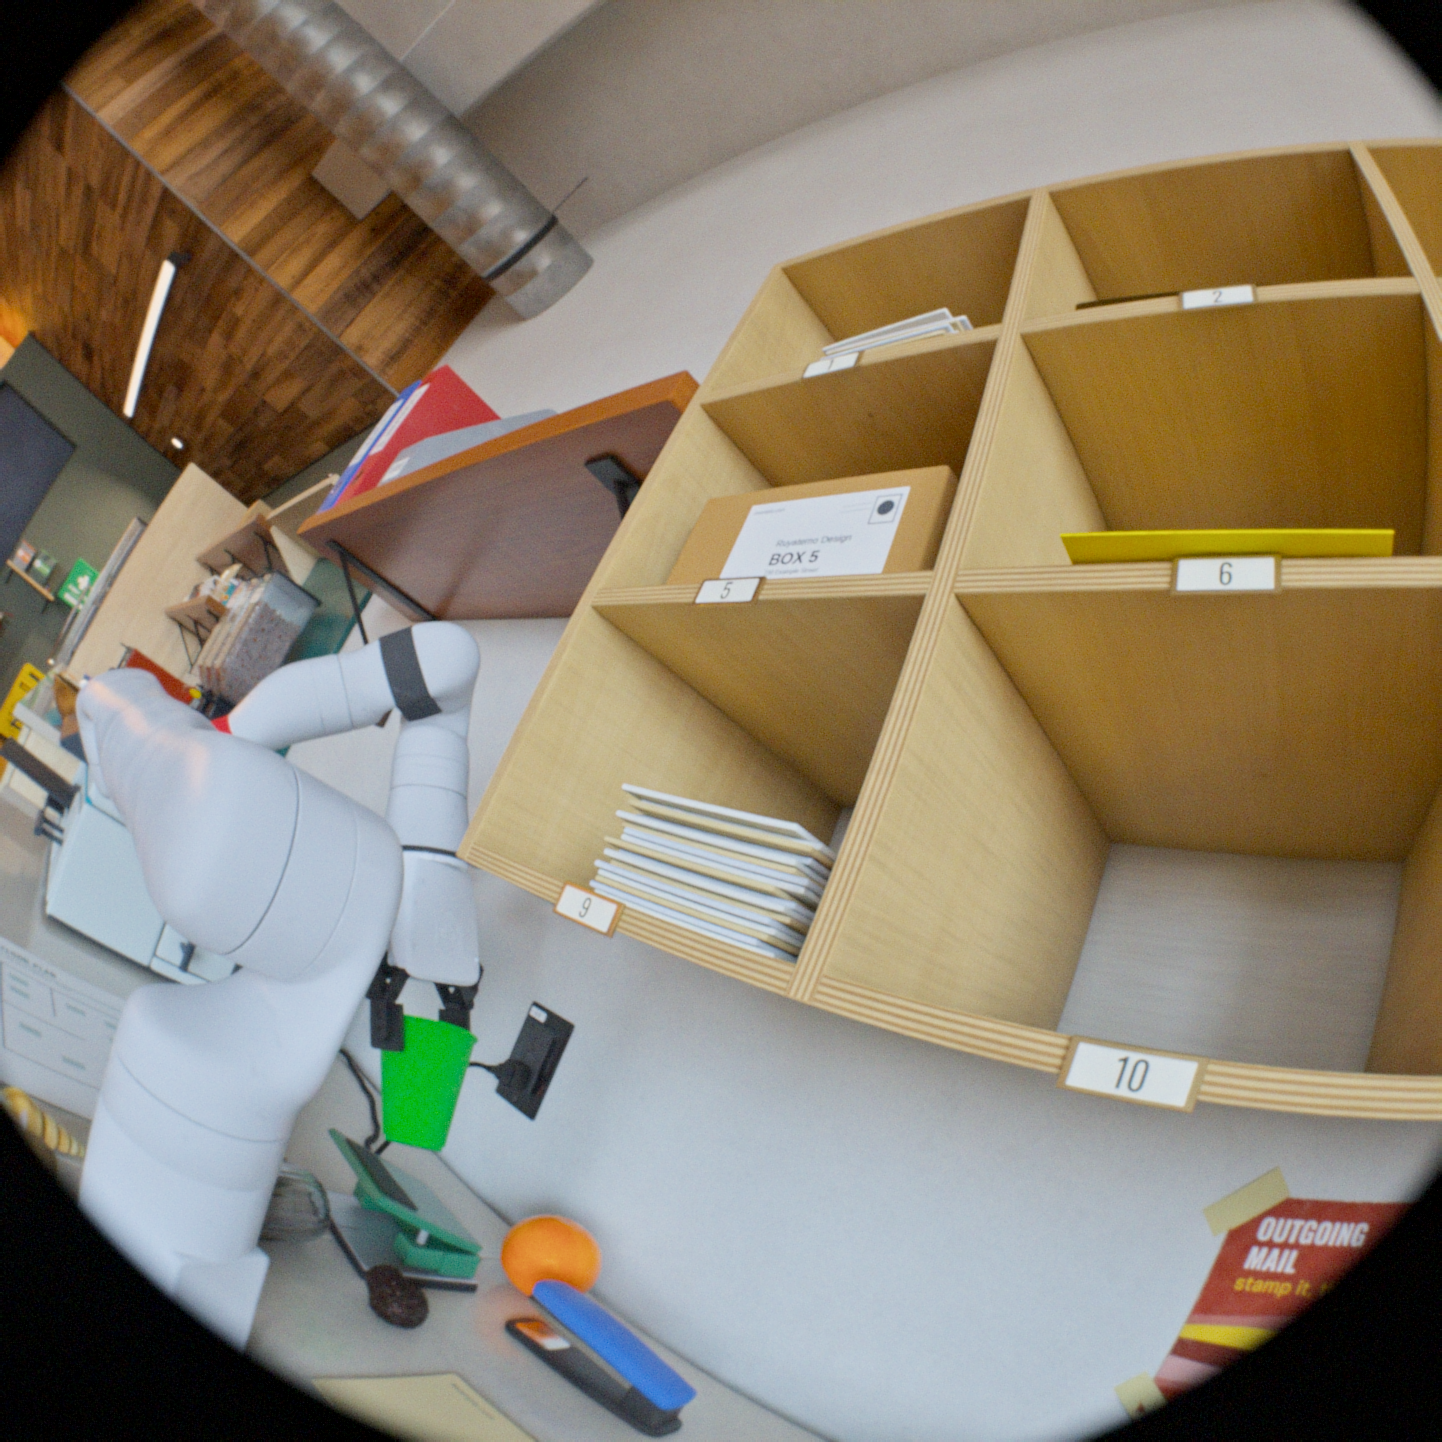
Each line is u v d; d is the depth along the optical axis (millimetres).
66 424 3995
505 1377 293
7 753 675
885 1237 418
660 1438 272
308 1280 301
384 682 627
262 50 1460
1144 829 453
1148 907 455
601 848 469
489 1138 656
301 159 2341
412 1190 436
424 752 618
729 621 411
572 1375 317
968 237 500
